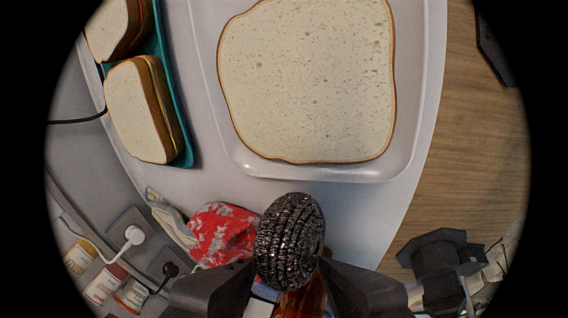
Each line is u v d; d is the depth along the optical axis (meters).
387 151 0.100
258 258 0.099
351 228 0.154
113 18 0.069
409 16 0.055
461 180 0.231
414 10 0.051
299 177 0.121
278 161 0.128
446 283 0.248
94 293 0.180
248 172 0.134
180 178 0.196
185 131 0.133
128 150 0.155
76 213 0.155
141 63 0.092
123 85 0.102
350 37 0.065
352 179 0.110
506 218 0.222
